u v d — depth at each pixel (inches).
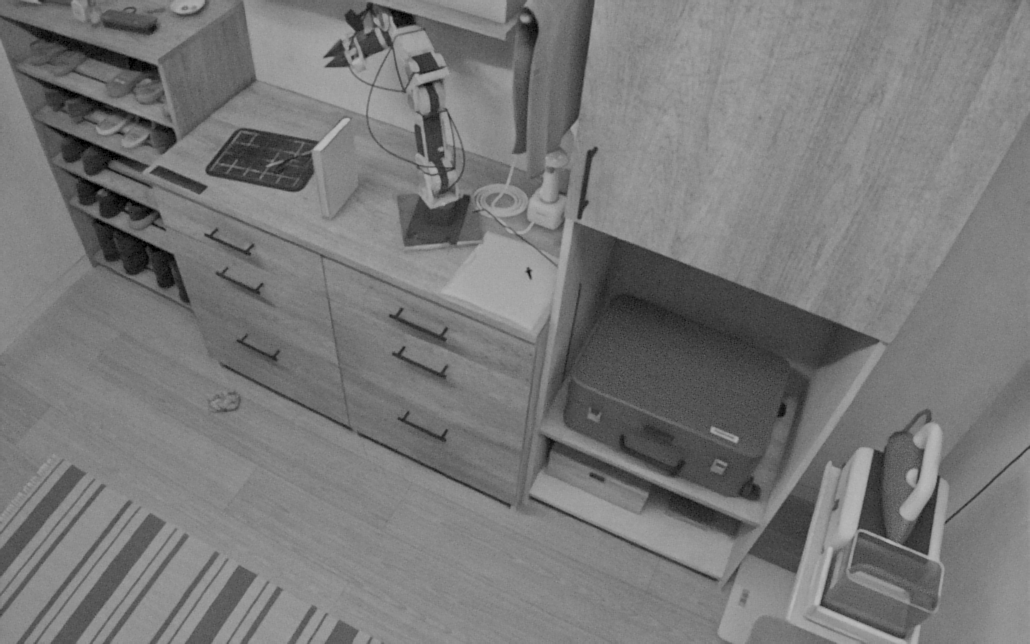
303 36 86.34
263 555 92.80
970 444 78.77
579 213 59.34
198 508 96.07
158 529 93.50
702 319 88.24
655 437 78.96
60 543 90.92
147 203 99.69
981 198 63.46
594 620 90.31
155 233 107.02
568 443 84.20
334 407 99.87
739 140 50.71
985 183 44.44
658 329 83.90
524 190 83.27
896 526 54.70
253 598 88.99
